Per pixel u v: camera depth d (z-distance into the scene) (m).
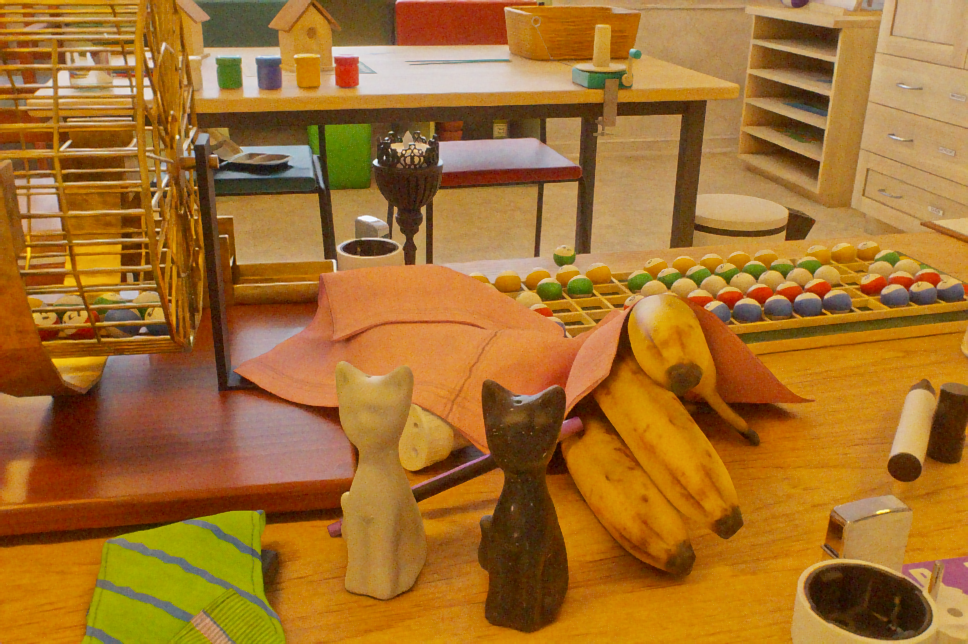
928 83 3.121
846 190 3.934
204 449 0.538
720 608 0.455
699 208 2.265
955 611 0.390
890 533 0.437
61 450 0.534
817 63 4.438
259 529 0.468
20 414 0.572
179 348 0.562
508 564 0.432
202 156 0.549
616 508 0.486
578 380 0.543
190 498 0.497
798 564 0.488
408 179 0.733
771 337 0.731
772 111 4.473
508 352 0.591
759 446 0.600
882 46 3.329
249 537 0.464
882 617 0.361
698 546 0.501
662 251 0.963
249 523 0.470
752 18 4.686
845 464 0.581
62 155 0.448
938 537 0.512
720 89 2.005
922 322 0.765
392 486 0.445
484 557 0.462
